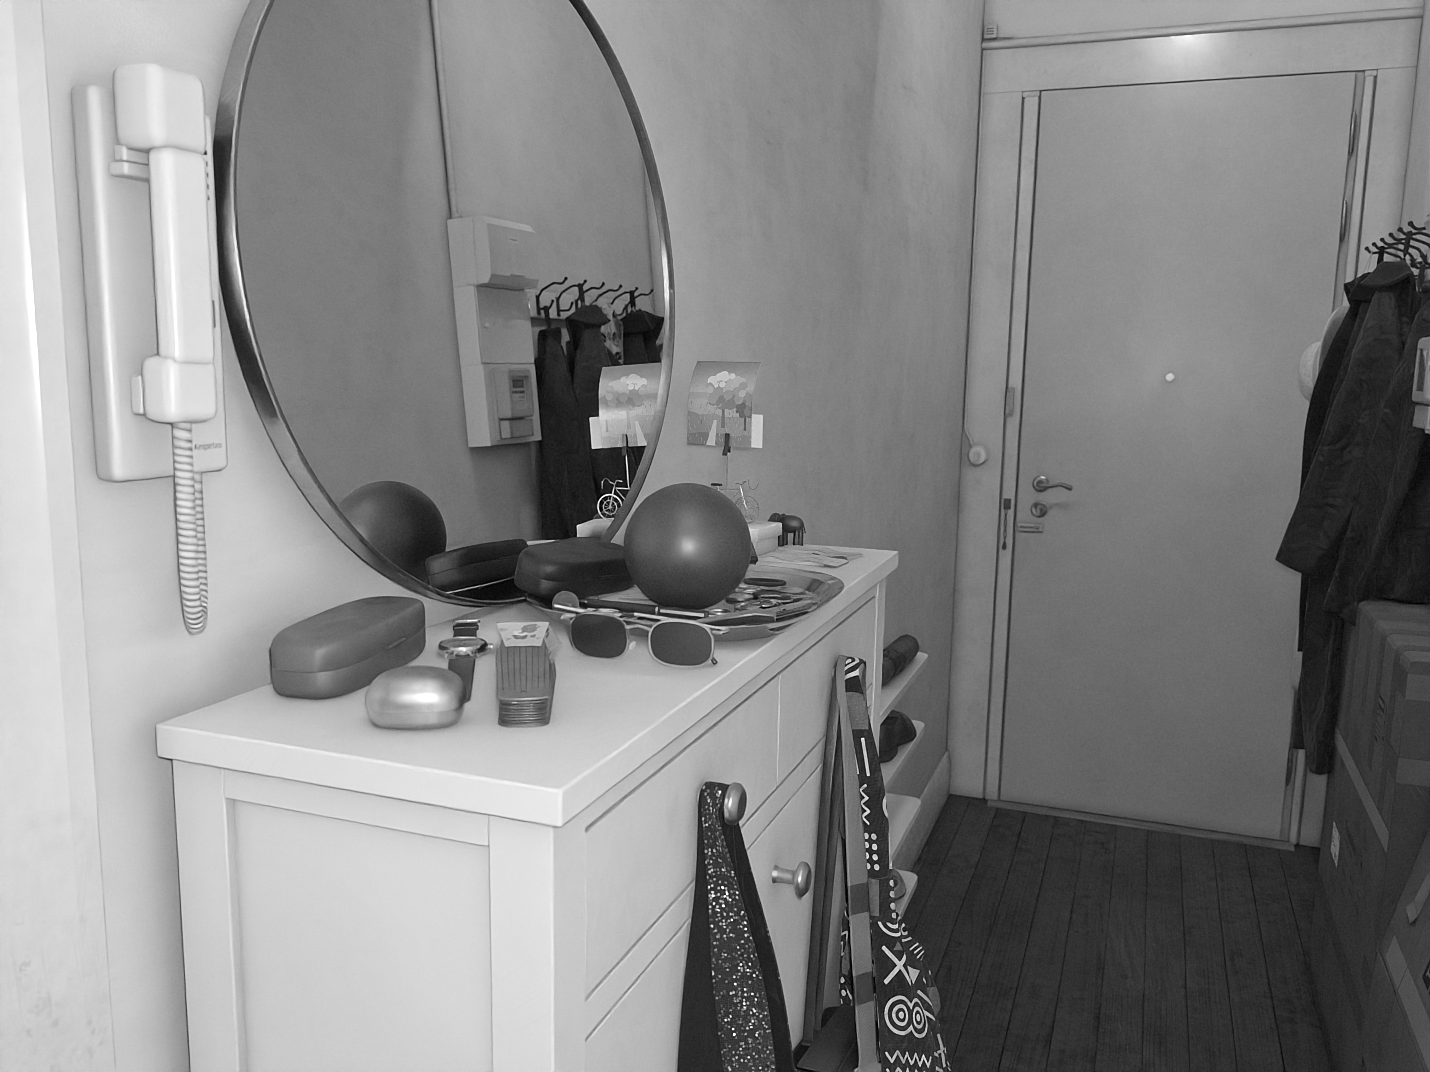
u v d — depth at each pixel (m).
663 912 0.841
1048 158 3.671
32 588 0.656
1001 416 3.847
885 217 2.624
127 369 0.701
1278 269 3.486
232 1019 0.769
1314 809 3.675
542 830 0.661
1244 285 3.525
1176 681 3.755
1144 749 3.821
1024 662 3.920
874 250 2.548
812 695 1.178
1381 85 3.340
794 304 2.025
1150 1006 2.757
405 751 0.697
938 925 3.136
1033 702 3.928
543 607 1.051
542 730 0.741
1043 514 3.826
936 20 3.002
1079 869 3.499
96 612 0.717
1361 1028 2.284
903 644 2.245
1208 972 2.917
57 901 0.687
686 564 1.019
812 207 2.085
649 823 0.798
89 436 0.704
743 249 1.762
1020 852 3.613
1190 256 3.566
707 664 0.907
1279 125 3.433
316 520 0.901
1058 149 3.657
